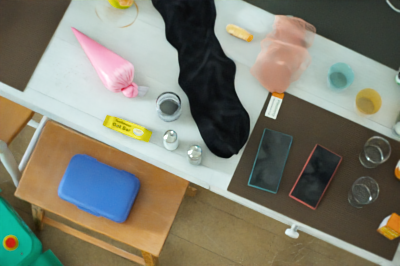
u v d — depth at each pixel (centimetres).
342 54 227.3
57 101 224.1
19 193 248.2
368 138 222.1
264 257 290.0
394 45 227.8
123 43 227.7
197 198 294.4
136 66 226.3
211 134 218.2
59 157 251.8
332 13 229.7
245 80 225.6
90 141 253.6
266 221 292.8
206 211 293.4
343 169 220.3
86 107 223.8
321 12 229.8
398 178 217.4
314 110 223.7
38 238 291.0
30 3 229.9
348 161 220.7
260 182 218.3
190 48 225.1
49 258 278.7
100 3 230.3
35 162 250.4
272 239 291.4
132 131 220.3
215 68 221.6
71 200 242.5
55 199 249.5
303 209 217.9
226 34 228.4
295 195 217.6
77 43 227.7
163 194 249.2
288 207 218.0
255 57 227.0
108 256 289.8
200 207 293.7
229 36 228.3
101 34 228.3
